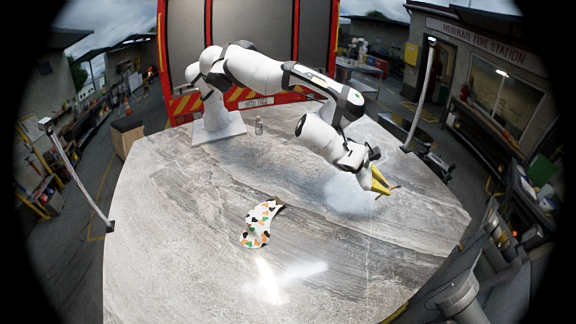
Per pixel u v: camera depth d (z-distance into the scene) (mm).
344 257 491
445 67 4154
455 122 2686
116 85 3727
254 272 453
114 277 309
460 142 2695
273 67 459
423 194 670
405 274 421
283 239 538
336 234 552
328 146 480
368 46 8370
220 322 324
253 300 389
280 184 709
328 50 2378
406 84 4057
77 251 707
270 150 865
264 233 546
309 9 1847
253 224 516
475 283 233
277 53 2188
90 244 865
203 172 743
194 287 391
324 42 2277
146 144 907
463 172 1945
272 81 471
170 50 1566
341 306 375
